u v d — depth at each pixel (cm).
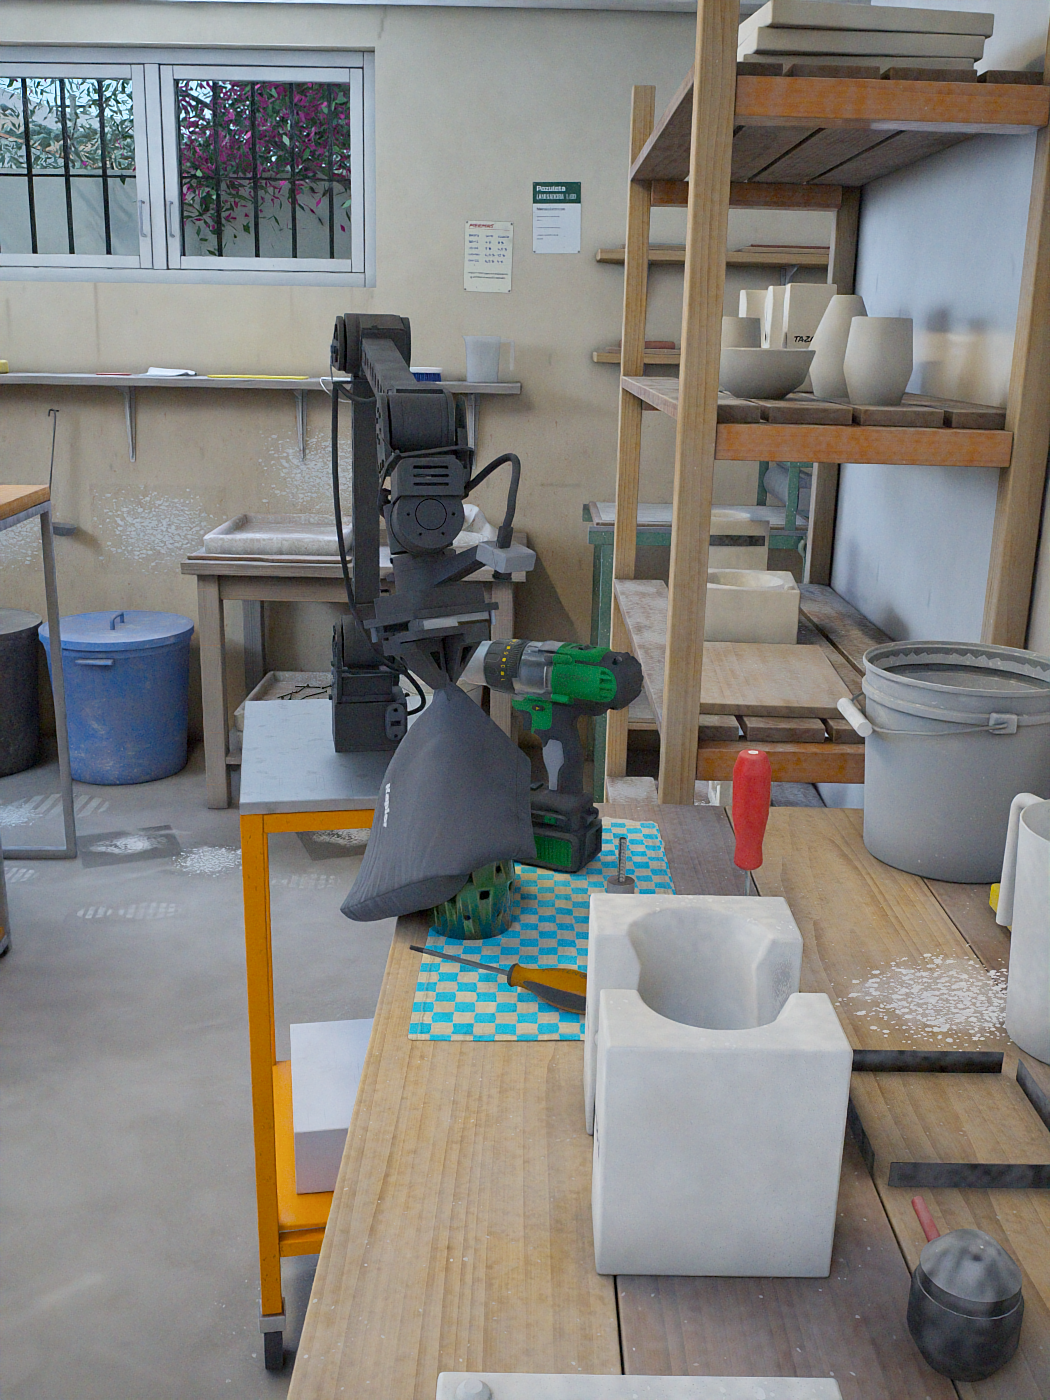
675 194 230.6
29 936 303.1
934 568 188.5
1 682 399.9
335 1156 179.8
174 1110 237.2
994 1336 66.2
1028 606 151.0
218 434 422.6
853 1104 89.8
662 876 131.4
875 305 223.8
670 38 390.8
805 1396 56.0
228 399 419.6
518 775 120.4
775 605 199.5
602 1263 75.1
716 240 140.1
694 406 144.8
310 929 310.5
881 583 216.7
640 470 425.8
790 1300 73.7
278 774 165.8
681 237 406.3
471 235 406.0
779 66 139.0
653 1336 70.8
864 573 227.8
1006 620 151.4
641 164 210.1
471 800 114.0
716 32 134.5
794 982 85.4
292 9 388.6
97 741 398.7
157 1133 230.3
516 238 406.4
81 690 393.8
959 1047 100.8
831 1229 74.5
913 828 131.8
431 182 401.9
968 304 175.7
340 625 170.2
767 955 84.9
